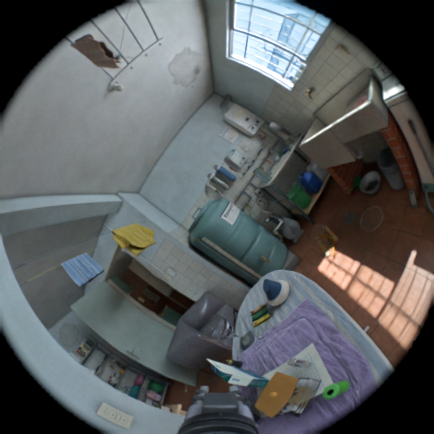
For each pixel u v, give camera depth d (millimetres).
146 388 1426
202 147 2220
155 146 1946
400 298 273
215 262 1985
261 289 543
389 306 334
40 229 778
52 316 1192
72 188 1017
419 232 263
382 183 782
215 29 633
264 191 2223
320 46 324
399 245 447
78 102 531
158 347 1626
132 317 1840
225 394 81
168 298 3915
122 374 1306
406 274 300
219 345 1052
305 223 1965
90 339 1652
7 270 171
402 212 479
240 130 2117
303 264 1513
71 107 507
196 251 1913
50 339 194
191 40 735
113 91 721
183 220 2413
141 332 1697
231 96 1922
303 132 1668
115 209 1764
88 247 1790
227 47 902
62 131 576
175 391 1379
